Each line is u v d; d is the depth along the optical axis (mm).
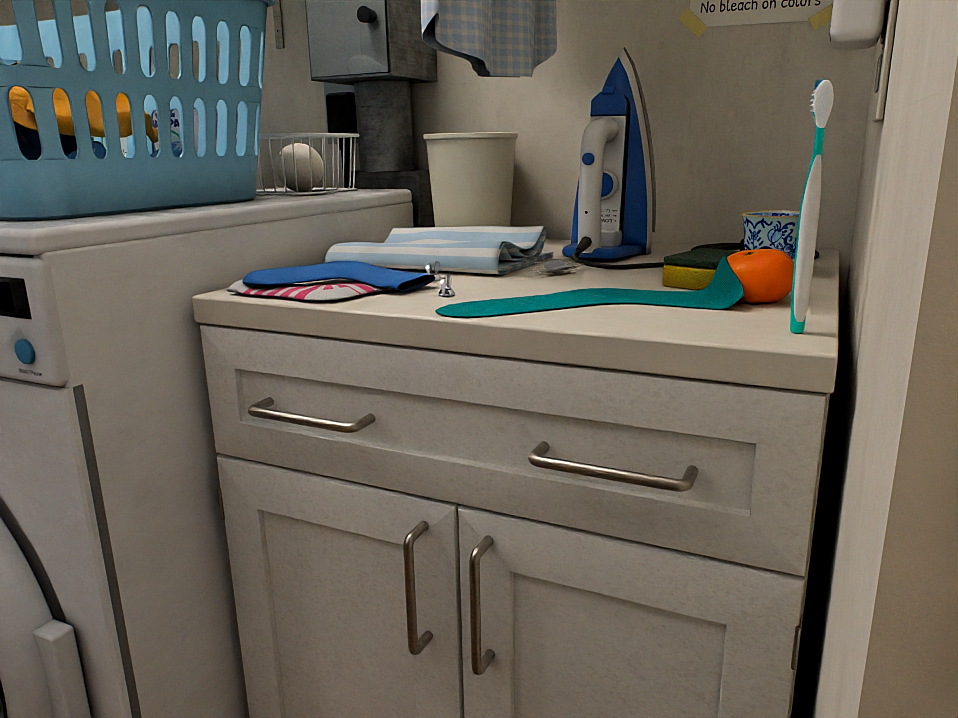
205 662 891
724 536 592
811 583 1118
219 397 806
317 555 815
